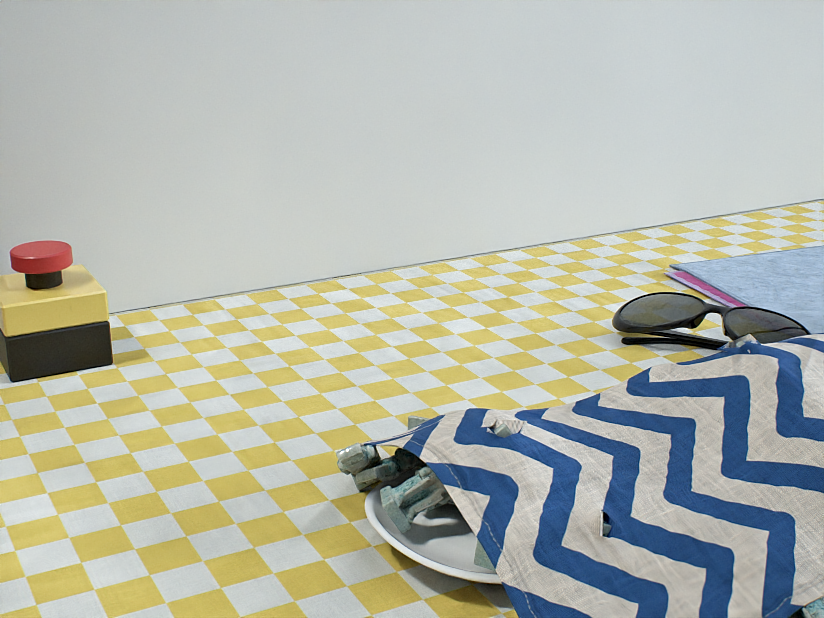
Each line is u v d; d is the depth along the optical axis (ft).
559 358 2.654
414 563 1.845
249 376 2.557
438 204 3.296
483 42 3.209
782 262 3.284
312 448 2.226
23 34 2.644
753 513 1.773
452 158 3.273
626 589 1.695
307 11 2.944
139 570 1.826
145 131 2.841
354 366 2.610
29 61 2.667
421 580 1.799
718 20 3.571
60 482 2.099
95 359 2.594
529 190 3.429
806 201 3.985
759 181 3.853
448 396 2.455
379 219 3.221
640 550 1.724
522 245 3.476
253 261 3.080
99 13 2.708
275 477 2.116
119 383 2.521
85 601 1.747
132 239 2.907
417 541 1.848
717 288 3.074
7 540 1.911
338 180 3.126
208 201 2.971
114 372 2.579
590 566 1.703
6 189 2.728
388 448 2.226
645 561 1.718
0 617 1.709
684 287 3.129
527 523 1.720
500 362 2.632
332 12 2.976
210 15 2.831
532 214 3.460
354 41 3.028
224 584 1.789
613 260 3.358
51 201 2.785
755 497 1.794
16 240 2.774
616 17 3.391
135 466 2.157
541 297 3.053
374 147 3.147
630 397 1.983
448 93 3.205
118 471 2.138
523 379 2.540
